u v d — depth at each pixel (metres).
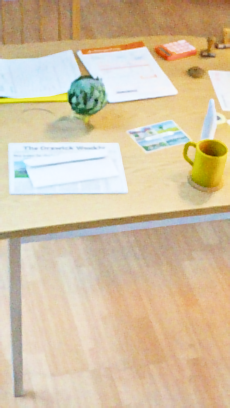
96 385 2.274
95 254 2.646
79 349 2.359
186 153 1.781
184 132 1.930
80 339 2.386
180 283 2.595
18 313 1.915
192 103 2.029
